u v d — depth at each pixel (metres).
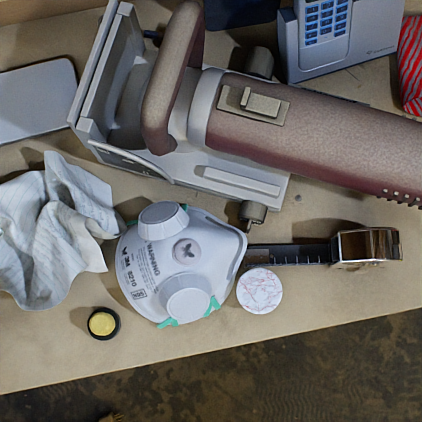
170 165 0.568
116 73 0.543
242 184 0.551
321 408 1.384
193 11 0.461
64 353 0.558
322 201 0.581
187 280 0.514
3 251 0.575
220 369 1.406
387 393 1.387
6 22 0.618
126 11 0.515
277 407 1.387
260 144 0.501
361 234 0.517
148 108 0.446
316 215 0.578
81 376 0.554
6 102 0.598
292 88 0.510
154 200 0.585
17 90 0.601
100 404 1.397
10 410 1.399
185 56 0.456
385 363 1.400
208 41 0.616
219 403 1.391
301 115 0.492
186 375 1.405
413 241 0.571
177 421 1.386
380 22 0.563
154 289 0.527
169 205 0.541
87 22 0.623
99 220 0.553
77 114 0.497
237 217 0.580
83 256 0.550
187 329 0.560
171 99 0.450
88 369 0.555
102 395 1.401
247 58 0.593
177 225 0.526
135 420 1.388
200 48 0.523
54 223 0.549
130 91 0.584
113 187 0.588
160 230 0.522
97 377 1.409
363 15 0.549
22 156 0.597
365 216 0.577
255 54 0.582
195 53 0.526
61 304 0.567
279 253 0.564
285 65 0.582
